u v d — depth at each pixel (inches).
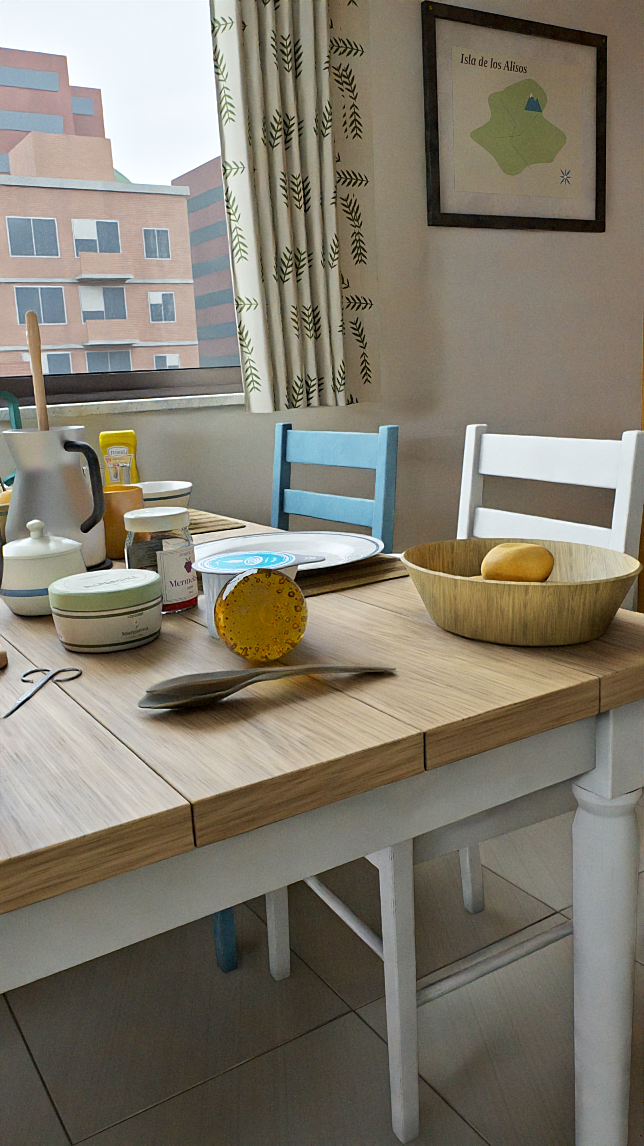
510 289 96.41
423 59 86.29
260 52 71.74
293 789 22.32
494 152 92.19
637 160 103.32
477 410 96.55
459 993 58.37
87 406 73.37
